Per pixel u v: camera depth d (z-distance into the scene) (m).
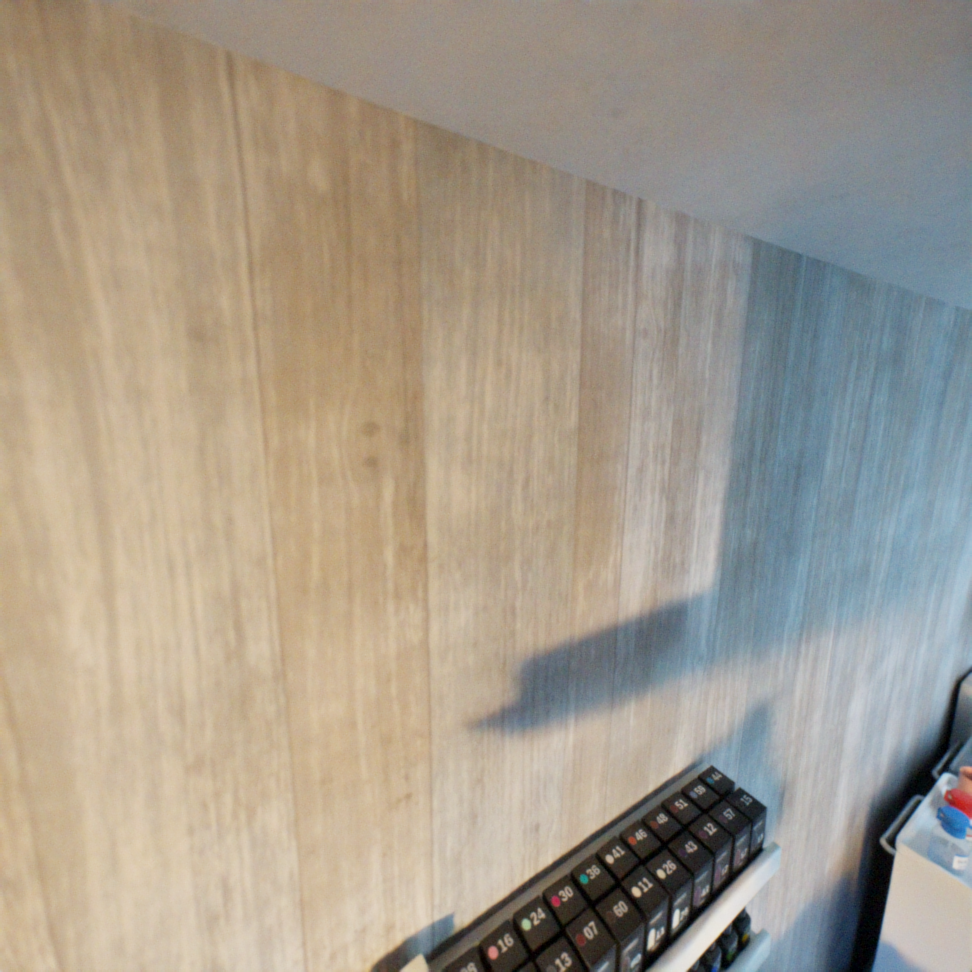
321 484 0.314
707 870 0.516
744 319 0.551
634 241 0.434
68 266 0.231
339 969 0.384
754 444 0.608
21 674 0.246
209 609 0.288
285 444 0.297
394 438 0.336
